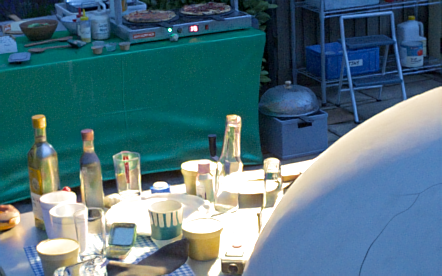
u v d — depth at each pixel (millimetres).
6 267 2441
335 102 7238
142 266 2341
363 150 1636
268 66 7712
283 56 7500
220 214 2688
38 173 2587
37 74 5467
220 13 6001
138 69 5671
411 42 7440
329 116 6930
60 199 2611
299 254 1533
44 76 5484
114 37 5984
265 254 1640
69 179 5670
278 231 1645
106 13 6351
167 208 2516
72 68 5529
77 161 5673
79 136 5649
